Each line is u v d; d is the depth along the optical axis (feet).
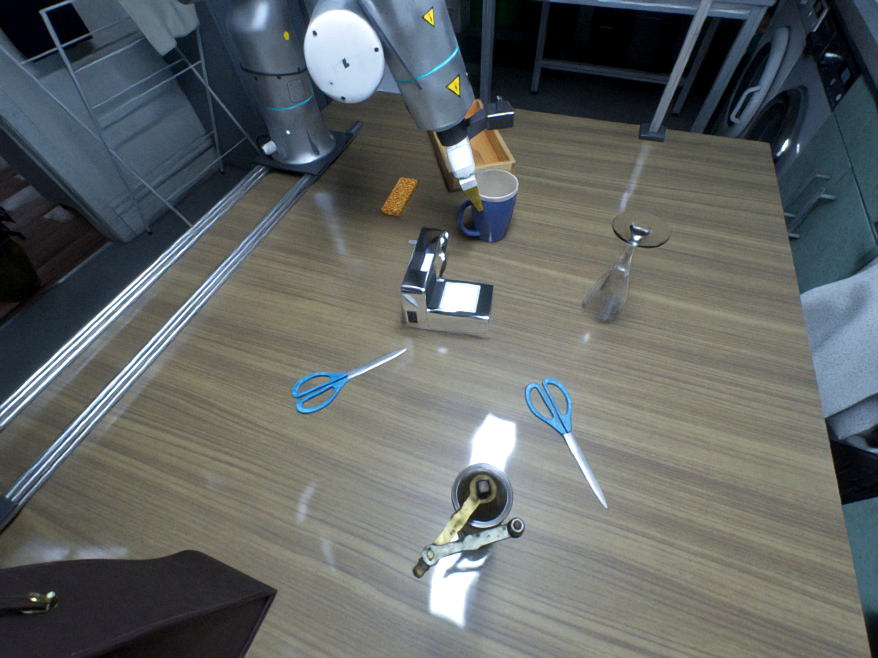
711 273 2.274
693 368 1.922
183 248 2.544
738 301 2.149
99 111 5.735
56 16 4.673
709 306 2.137
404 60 1.596
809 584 1.402
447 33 1.581
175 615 0.982
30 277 5.823
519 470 1.674
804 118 4.230
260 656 1.347
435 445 1.752
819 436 1.706
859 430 2.193
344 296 2.285
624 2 4.556
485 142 3.121
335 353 2.057
